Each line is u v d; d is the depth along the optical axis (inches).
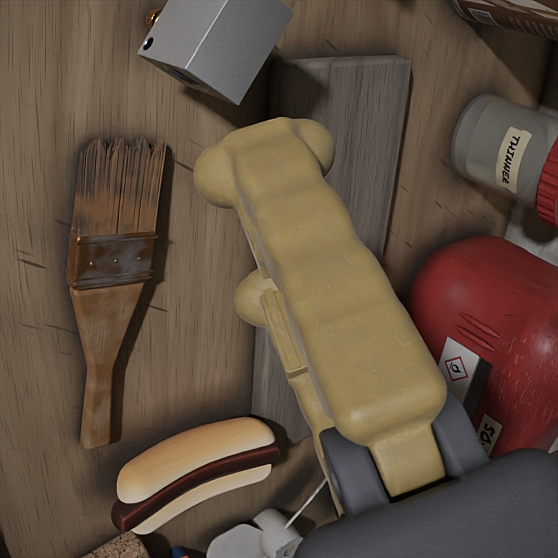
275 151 5.30
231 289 16.46
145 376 15.83
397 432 3.61
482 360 20.09
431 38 17.00
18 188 11.22
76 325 13.64
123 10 10.88
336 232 4.54
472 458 3.50
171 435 17.60
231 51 9.36
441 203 21.37
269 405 18.88
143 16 11.22
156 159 12.64
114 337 13.92
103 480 16.56
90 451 15.72
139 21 11.22
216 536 22.00
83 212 11.96
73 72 10.86
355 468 3.56
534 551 2.97
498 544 3.03
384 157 16.98
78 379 14.38
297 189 4.92
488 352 19.88
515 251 22.38
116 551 17.52
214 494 17.63
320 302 4.07
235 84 9.72
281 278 4.37
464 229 23.35
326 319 3.96
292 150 5.27
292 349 6.99
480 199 23.15
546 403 18.77
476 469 3.44
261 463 18.10
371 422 3.47
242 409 19.26
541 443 20.72
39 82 10.50
